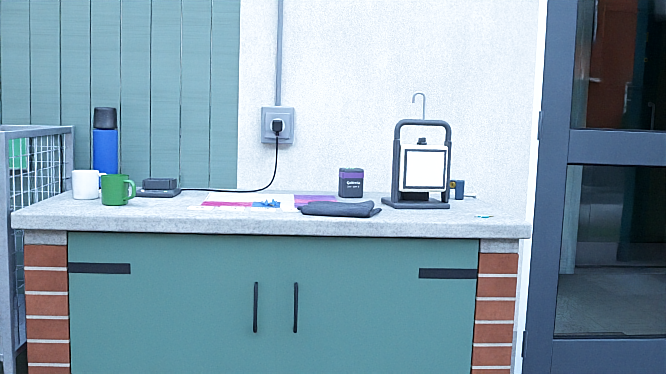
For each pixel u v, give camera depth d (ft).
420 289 5.692
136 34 7.031
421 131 7.363
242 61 7.118
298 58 7.161
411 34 7.223
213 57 7.111
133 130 7.152
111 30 6.992
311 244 5.569
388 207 6.234
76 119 7.089
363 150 7.339
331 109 7.256
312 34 7.141
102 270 5.450
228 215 5.457
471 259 5.695
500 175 7.496
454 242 5.664
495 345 5.803
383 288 5.665
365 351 5.722
